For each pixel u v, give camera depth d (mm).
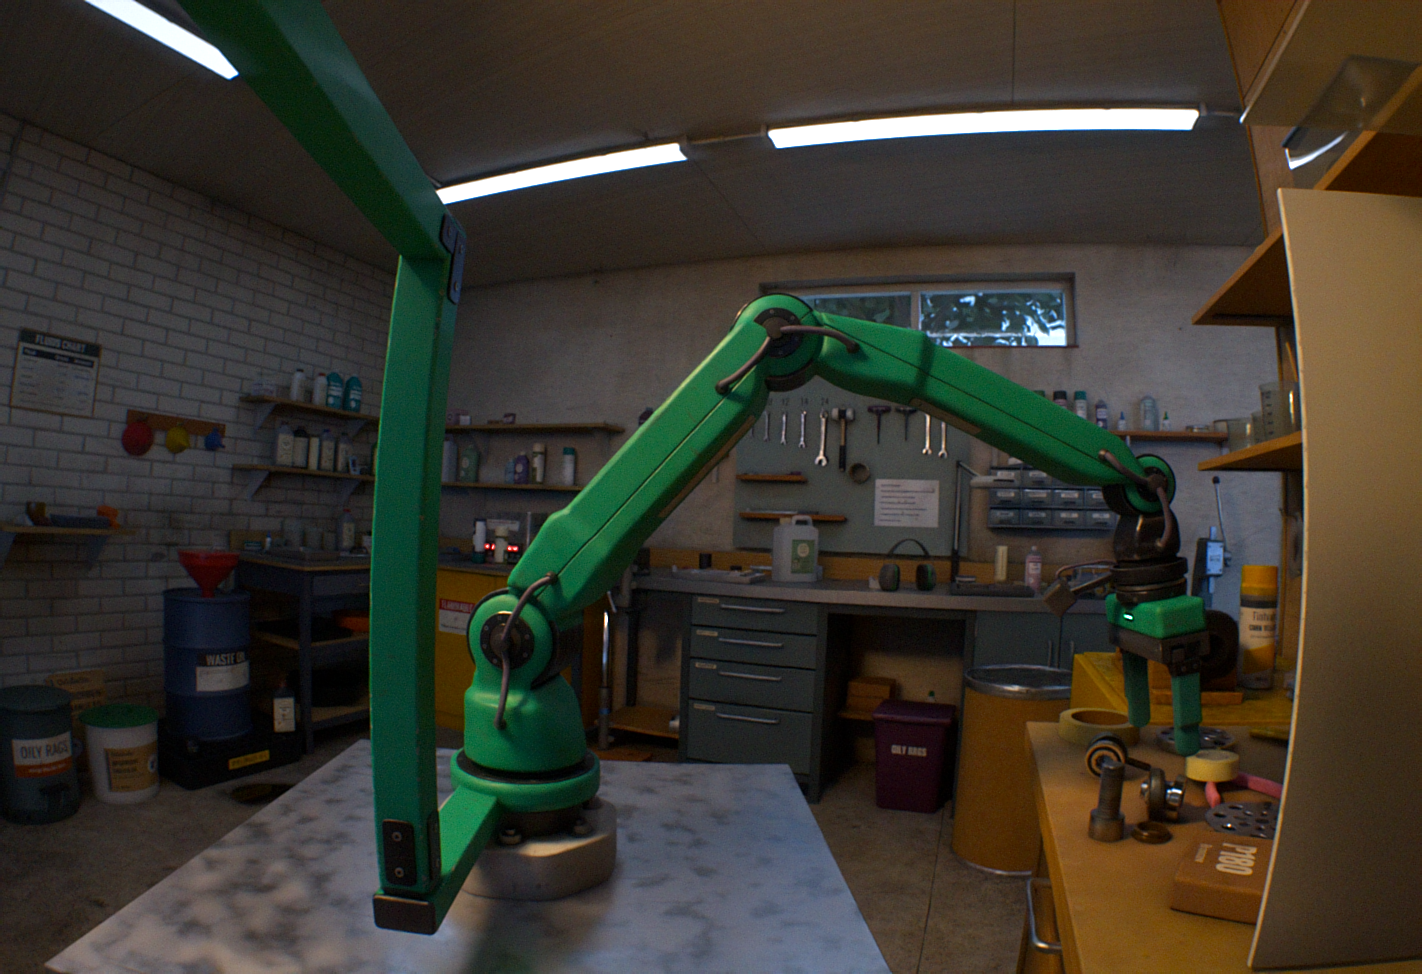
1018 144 2363
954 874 2094
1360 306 316
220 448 2933
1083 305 3163
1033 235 3162
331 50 213
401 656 374
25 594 2003
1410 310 305
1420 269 304
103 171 2230
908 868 2153
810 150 2552
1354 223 319
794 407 3533
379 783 367
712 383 578
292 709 2643
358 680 3300
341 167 272
